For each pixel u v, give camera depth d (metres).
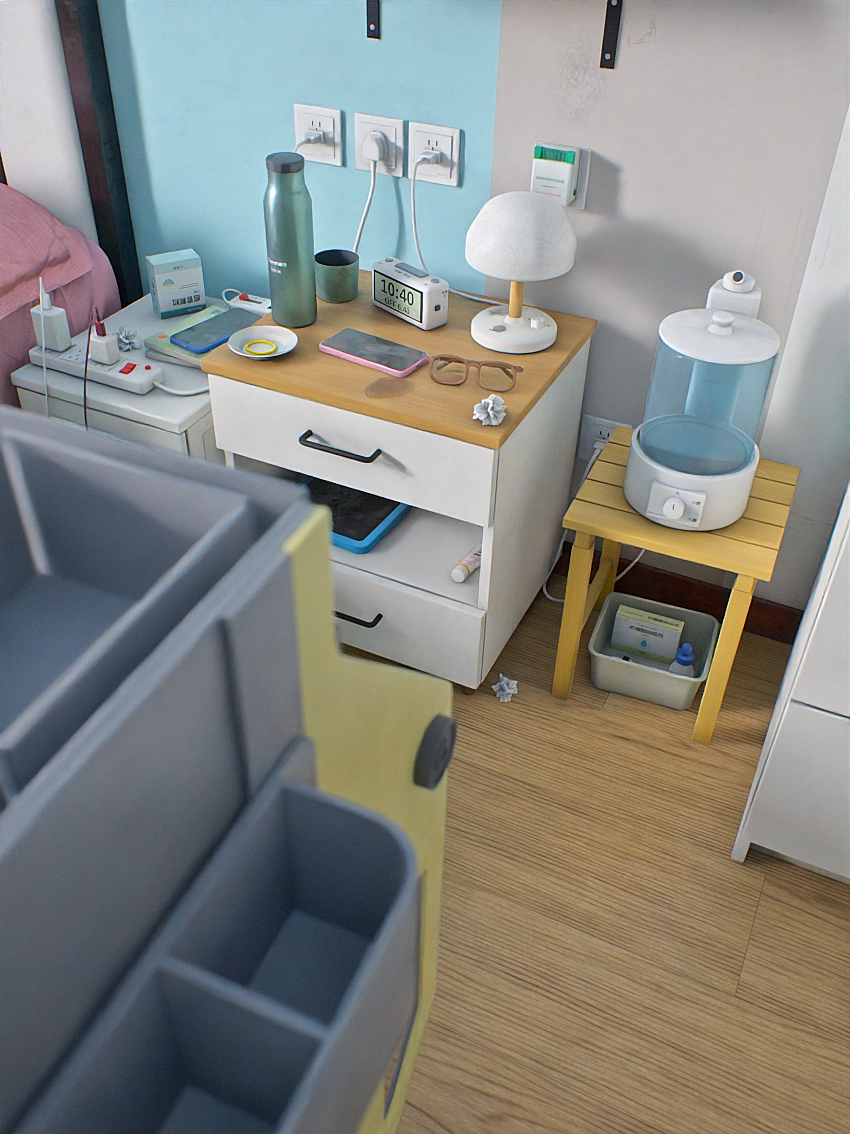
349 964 0.316
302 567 0.279
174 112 1.728
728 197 1.411
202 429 1.597
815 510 1.618
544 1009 1.244
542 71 1.427
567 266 1.412
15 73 1.736
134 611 0.249
